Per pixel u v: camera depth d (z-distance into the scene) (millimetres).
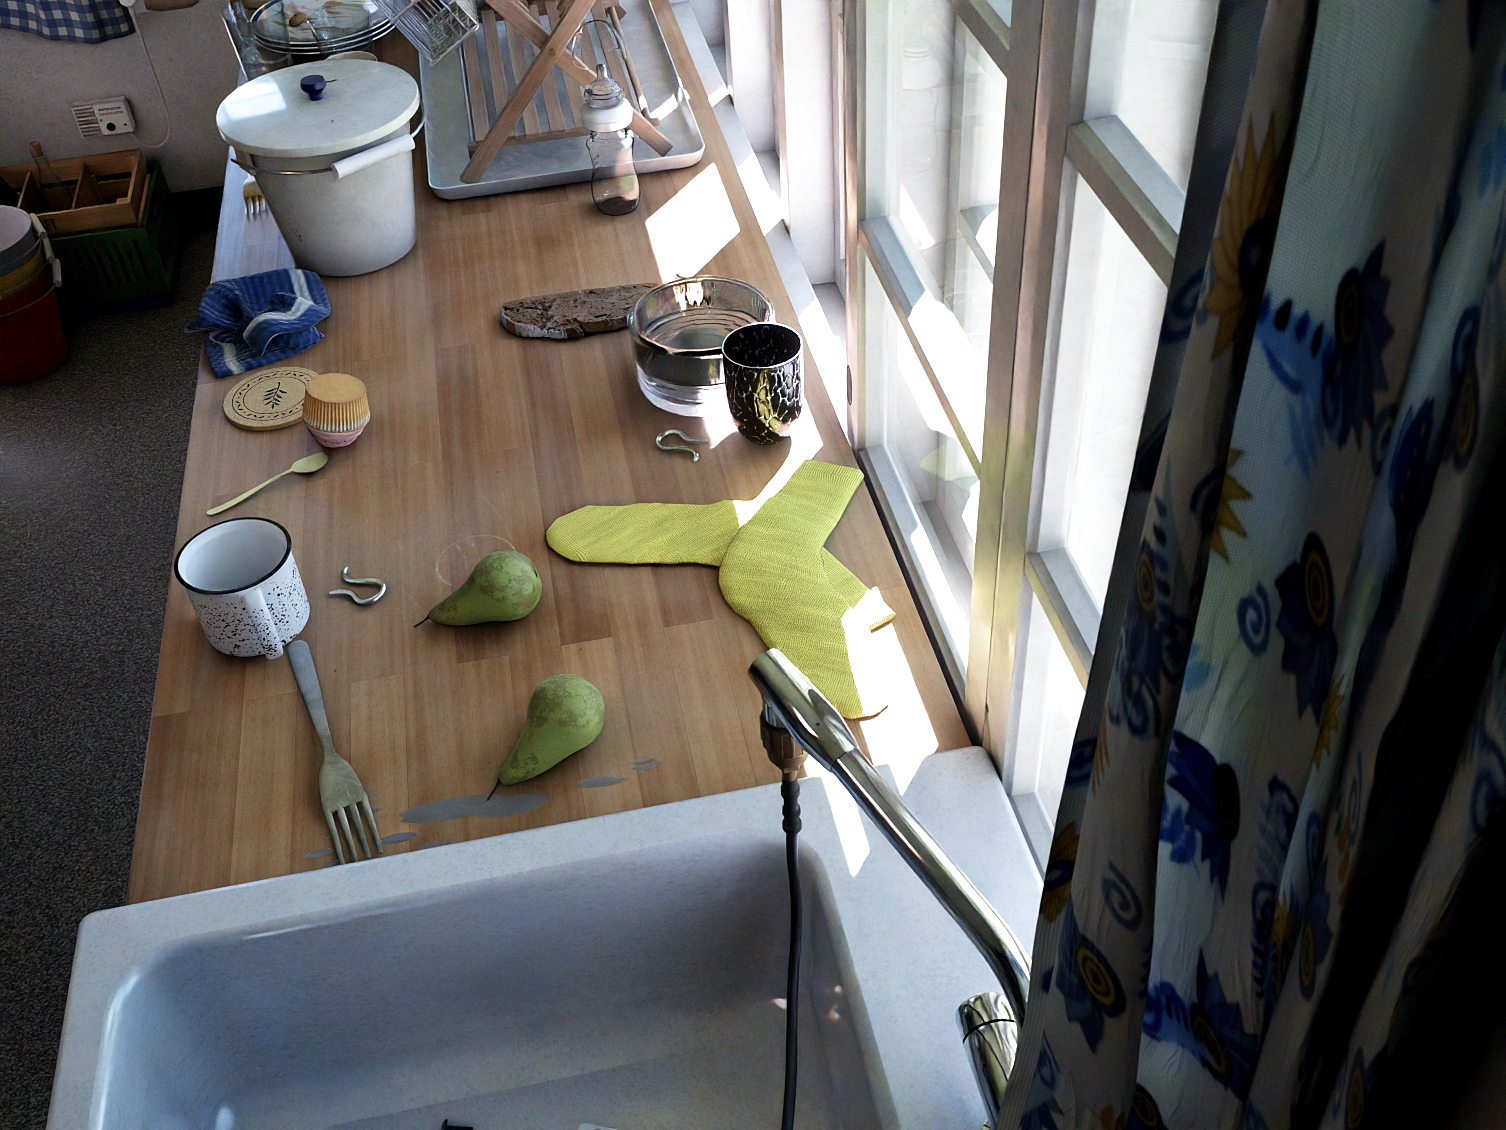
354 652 1208
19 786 2220
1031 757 1043
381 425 1435
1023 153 796
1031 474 877
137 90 3206
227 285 1560
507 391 1466
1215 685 552
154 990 992
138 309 3191
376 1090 1093
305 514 1341
